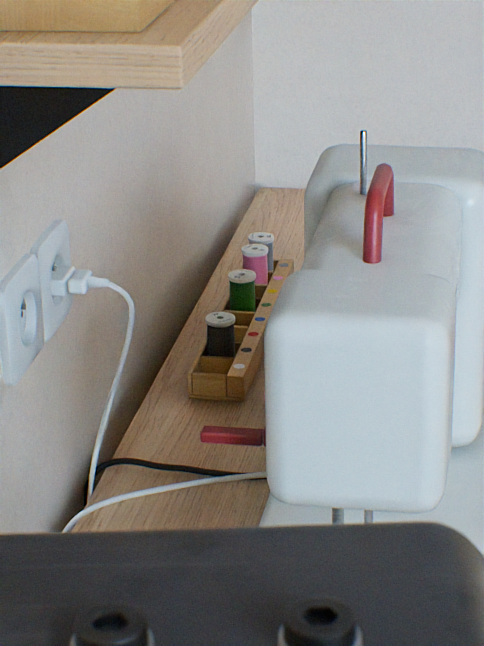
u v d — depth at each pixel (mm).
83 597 233
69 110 868
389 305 896
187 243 1755
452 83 2068
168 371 1509
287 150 2148
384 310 889
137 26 768
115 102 1417
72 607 230
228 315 1484
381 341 876
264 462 1333
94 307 1383
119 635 214
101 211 1390
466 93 2070
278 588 234
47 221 1233
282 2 2069
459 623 224
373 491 912
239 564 241
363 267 953
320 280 934
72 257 1307
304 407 899
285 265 1692
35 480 1236
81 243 1332
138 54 747
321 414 899
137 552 245
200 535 250
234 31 1966
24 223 1176
